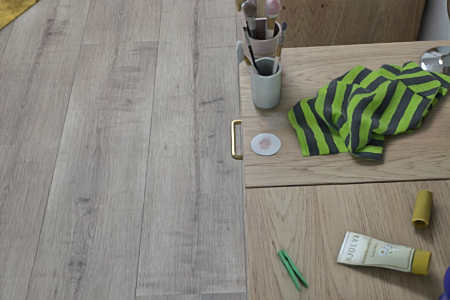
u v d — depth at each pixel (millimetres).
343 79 1240
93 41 2595
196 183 2066
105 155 2172
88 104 2347
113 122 2276
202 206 2002
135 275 1851
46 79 2456
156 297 1799
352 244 993
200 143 2182
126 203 2029
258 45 1203
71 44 2591
